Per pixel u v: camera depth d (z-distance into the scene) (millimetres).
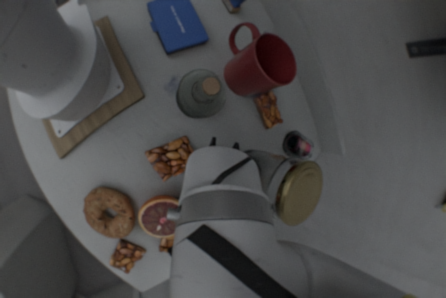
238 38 274
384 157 264
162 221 201
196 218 90
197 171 127
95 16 152
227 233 80
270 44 219
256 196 105
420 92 138
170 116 234
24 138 114
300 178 166
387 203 287
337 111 334
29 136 121
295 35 284
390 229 290
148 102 217
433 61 89
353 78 256
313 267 79
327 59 283
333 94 320
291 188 160
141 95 201
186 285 60
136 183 216
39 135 133
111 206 180
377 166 290
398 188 246
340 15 197
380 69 194
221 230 81
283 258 83
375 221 342
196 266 67
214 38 253
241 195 100
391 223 284
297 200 168
